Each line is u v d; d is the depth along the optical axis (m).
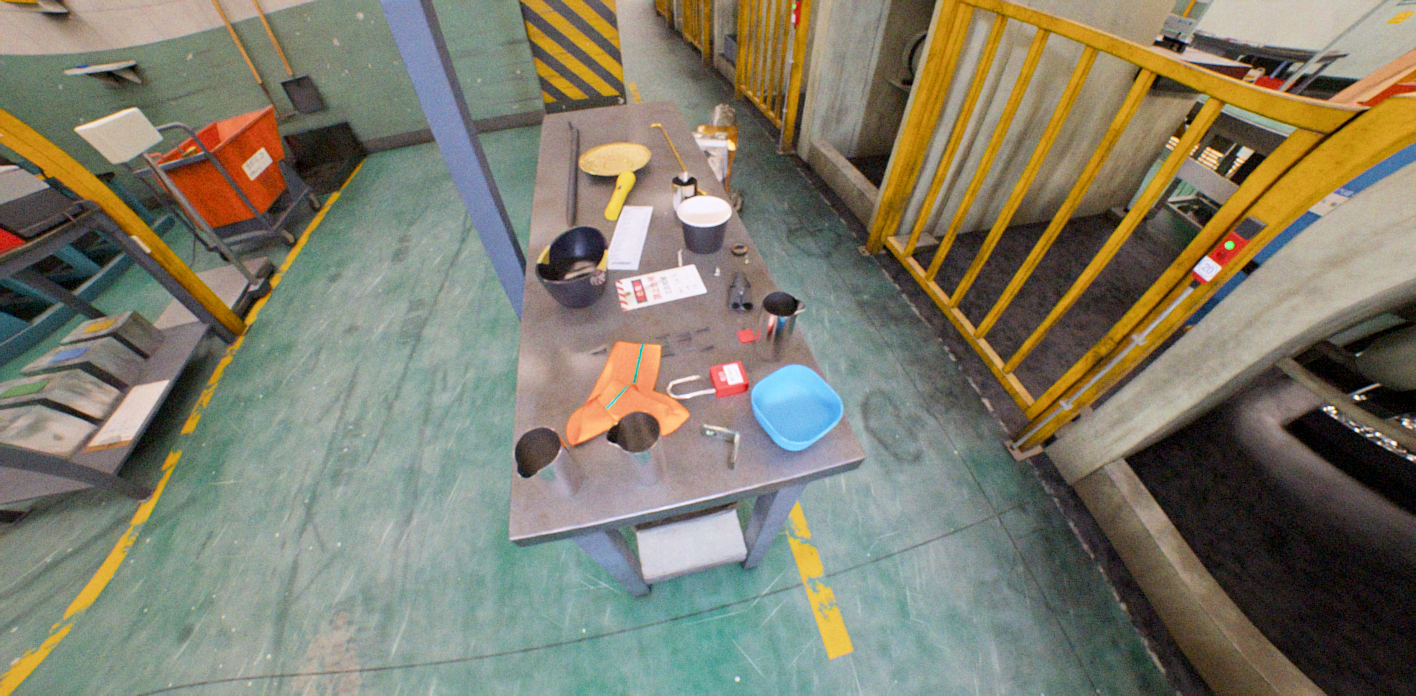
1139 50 0.752
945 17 1.283
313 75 2.634
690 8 4.610
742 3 3.058
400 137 3.161
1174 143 3.107
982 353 1.464
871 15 2.157
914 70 2.227
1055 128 1.027
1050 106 1.697
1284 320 0.637
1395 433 0.722
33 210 1.012
